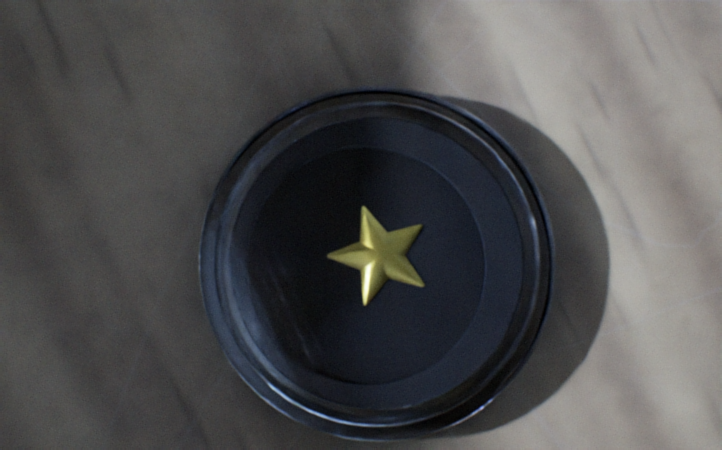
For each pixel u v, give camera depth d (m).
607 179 0.158
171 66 0.157
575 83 0.159
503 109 0.158
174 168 0.156
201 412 0.153
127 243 0.154
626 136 0.158
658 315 0.156
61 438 0.152
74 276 0.154
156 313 0.154
